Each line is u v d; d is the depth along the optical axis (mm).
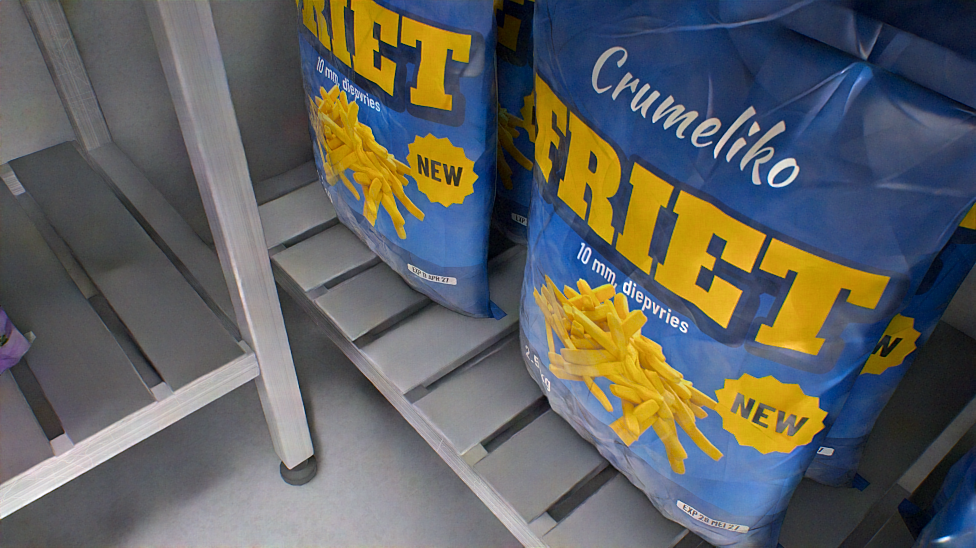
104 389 627
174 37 468
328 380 915
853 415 519
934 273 436
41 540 768
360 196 670
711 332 417
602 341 493
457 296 667
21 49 795
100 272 722
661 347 457
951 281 437
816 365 401
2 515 579
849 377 403
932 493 578
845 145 334
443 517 793
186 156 983
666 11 389
